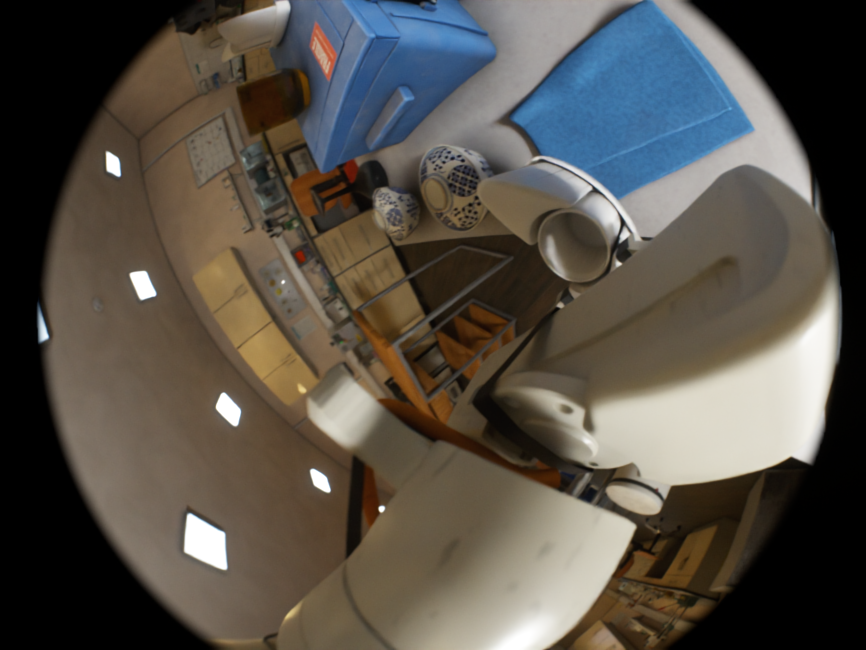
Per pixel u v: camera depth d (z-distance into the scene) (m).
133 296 0.685
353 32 0.068
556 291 1.292
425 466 0.053
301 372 2.487
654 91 0.061
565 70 0.103
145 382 0.615
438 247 2.033
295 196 1.320
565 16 0.054
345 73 0.106
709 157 0.059
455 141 0.267
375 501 0.081
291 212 2.183
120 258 0.516
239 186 1.779
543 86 0.132
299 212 1.890
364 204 2.710
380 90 0.147
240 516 0.776
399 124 0.252
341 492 2.550
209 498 0.642
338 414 0.060
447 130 0.261
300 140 1.646
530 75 0.133
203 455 0.869
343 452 3.356
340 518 1.935
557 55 0.098
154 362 0.792
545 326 0.110
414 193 0.418
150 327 0.858
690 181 0.089
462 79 0.174
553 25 0.070
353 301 2.447
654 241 0.054
